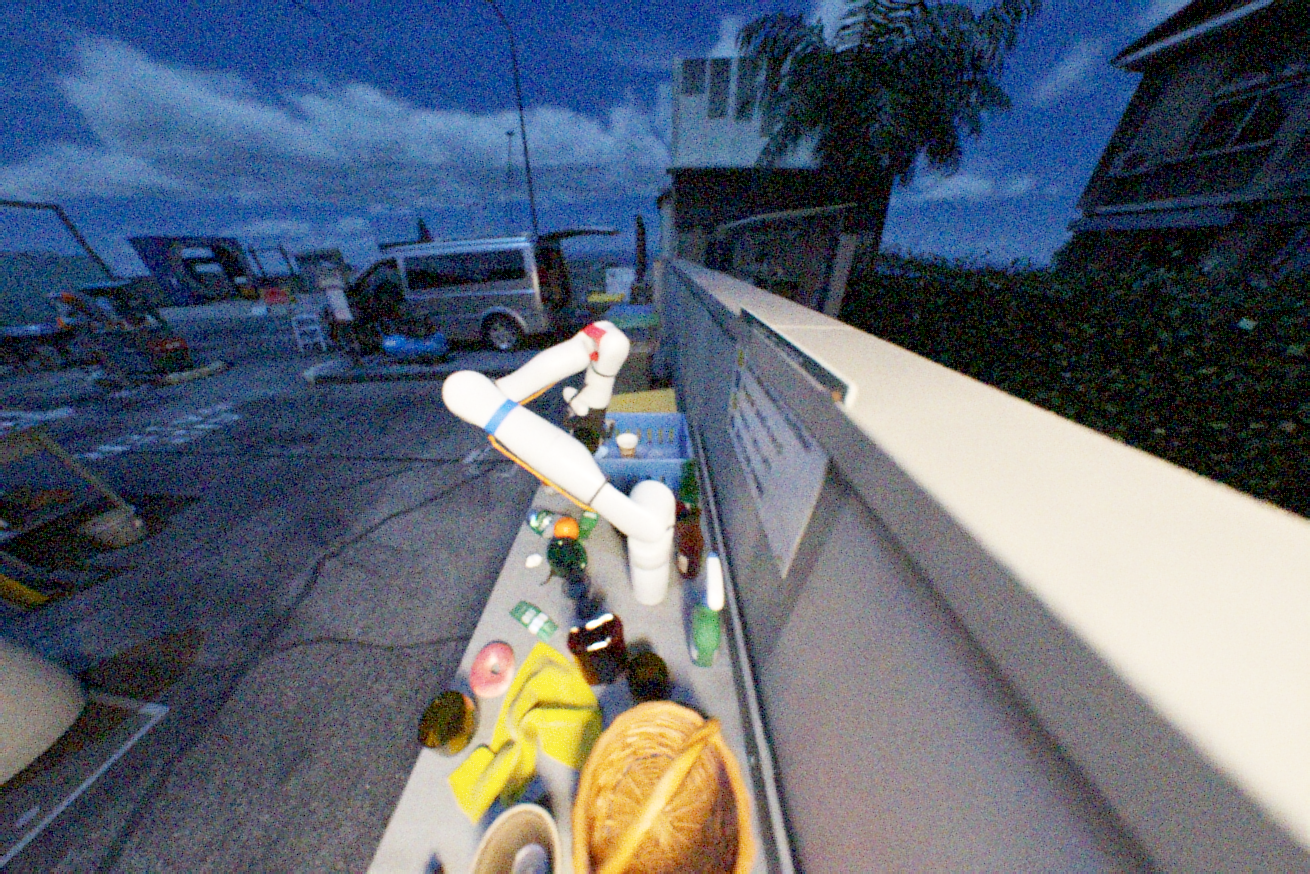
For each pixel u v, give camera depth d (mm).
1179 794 81
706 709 520
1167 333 1249
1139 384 1460
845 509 282
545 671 549
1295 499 1033
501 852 348
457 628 1396
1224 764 74
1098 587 117
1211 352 1233
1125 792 92
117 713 1026
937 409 268
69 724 980
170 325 9858
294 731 1026
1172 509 153
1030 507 160
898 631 208
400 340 4251
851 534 271
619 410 1879
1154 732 87
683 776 436
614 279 8221
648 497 572
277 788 895
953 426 241
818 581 324
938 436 228
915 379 332
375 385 4158
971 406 272
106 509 1997
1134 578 119
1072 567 126
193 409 3547
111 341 4098
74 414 3443
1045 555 133
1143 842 87
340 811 862
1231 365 1181
